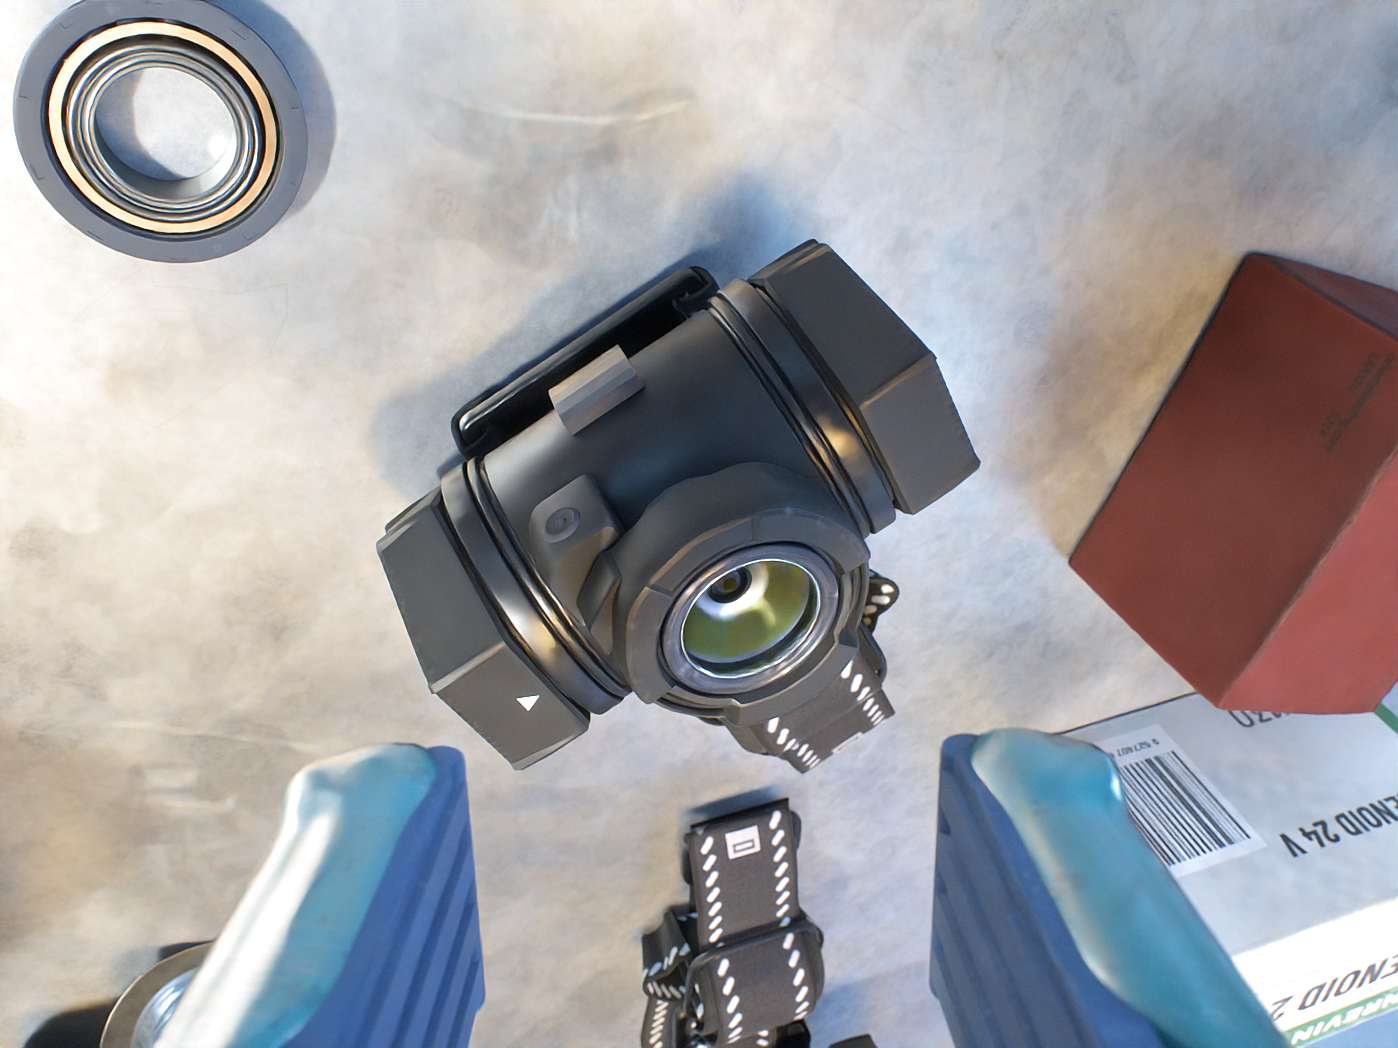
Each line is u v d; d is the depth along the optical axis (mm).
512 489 168
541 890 282
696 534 149
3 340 171
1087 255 230
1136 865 83
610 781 269
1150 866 83
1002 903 83
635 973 315
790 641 168
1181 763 310
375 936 77
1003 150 210
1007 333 234
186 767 226
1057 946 75
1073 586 286
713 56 183
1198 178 229
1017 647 292
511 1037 312
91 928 241
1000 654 291
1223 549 243
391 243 182
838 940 340
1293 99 226
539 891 282
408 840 87
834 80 192
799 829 297
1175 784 304
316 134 170
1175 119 219
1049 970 75
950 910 100
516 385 192
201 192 162
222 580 206
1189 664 247
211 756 226
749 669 167
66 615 199
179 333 179
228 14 151
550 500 163
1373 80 230
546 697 170
